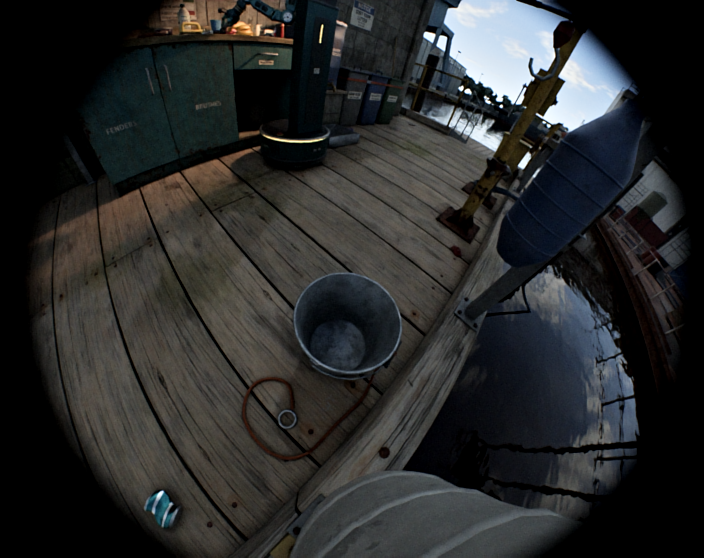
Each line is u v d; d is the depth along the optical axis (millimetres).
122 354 525
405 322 879
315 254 996
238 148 1468
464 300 814
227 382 595
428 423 520
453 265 1168
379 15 1736
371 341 729
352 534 59
